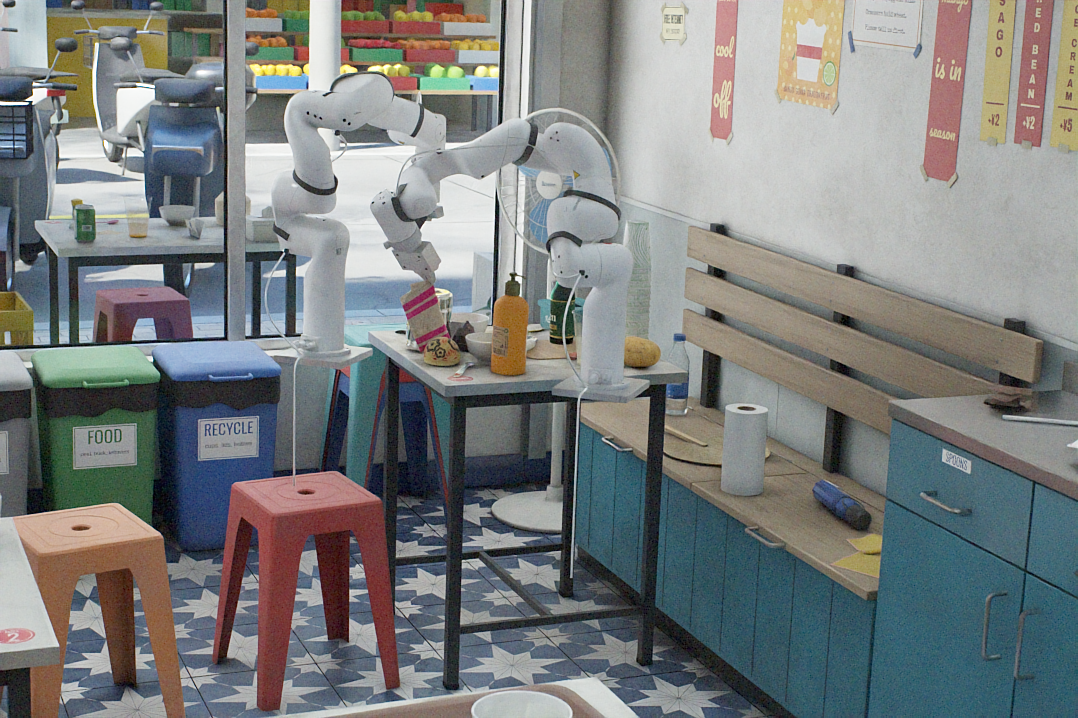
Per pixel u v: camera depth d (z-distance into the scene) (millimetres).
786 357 4644
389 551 4652
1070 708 3054
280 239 4201
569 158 3992
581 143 3979
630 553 4788
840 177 4468
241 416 5078
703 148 5143
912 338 4107
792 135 4676
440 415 5355
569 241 3899
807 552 3895
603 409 5064
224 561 4286
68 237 5838
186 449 5045
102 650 4394
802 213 4647
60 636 3755
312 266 4160
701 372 5215
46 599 3729
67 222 6146
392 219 4109
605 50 5706
